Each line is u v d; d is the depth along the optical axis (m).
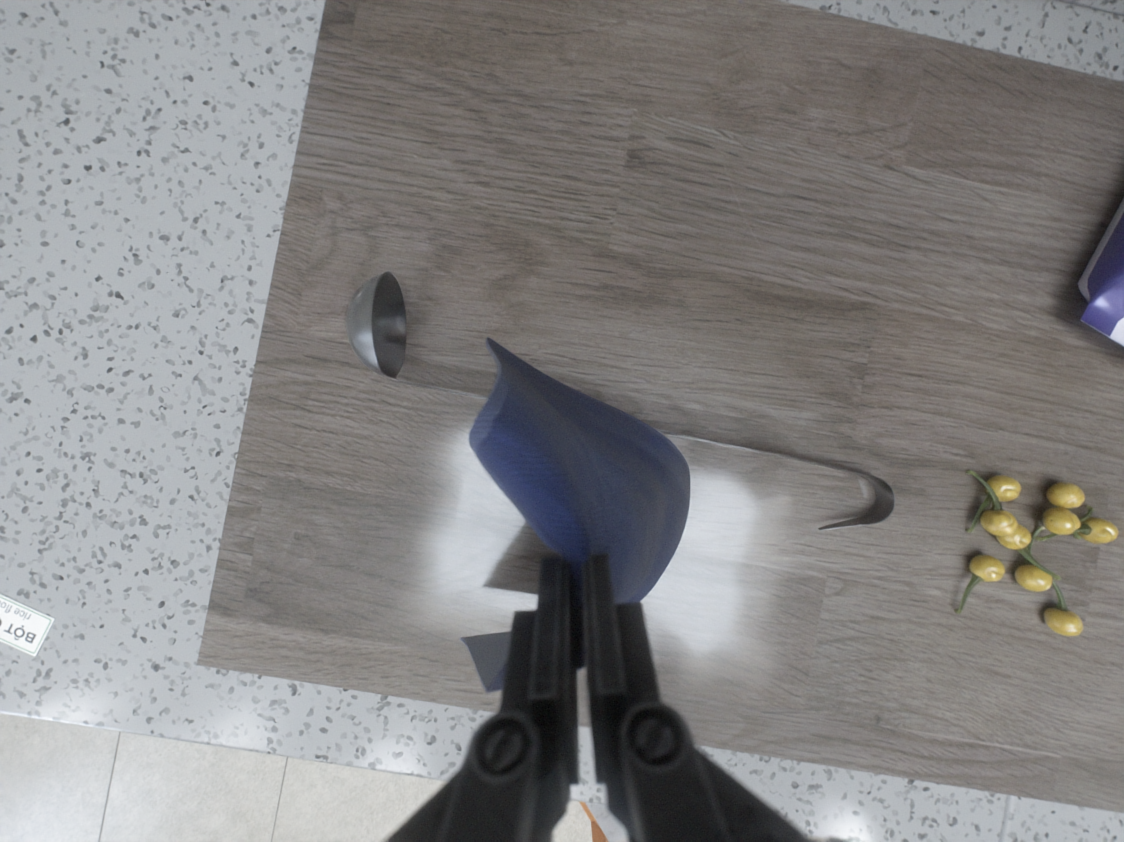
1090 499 0.305
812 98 0.296
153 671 0.279
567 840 1.113
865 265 0.298
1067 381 0.304
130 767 1.068
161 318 0.279
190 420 0.280
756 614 0.295
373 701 0.285
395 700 0.286
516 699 0.087
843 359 0.297
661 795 0.066
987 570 0.287
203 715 0.281
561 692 0.081
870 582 0.298
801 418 0.296
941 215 0.300
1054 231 0.303
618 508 0.160
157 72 0.278
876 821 0.300
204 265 0.280
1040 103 0.302
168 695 0.280
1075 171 0.304
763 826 0.065
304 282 0.282
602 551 0.138
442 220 0.286
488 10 0.286
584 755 0.291
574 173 0.289
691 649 0.293
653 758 0.072
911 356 0.299
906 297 0.299
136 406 0.278
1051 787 0.304
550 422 0.140
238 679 0.282
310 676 0.283
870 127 0.297
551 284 0.289
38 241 0.276
